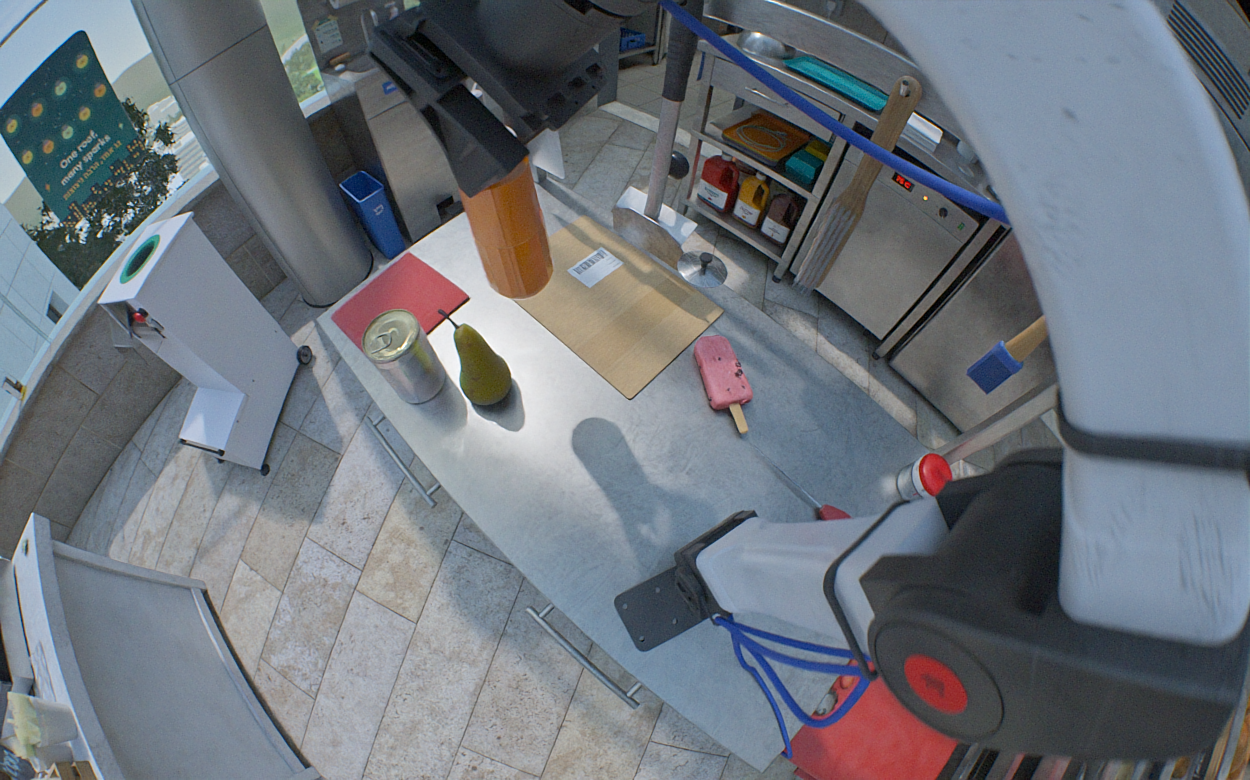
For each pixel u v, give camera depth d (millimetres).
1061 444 1452
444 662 1093
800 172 1329
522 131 172
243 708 824
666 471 498
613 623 421
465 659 1102
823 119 130
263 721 847
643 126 2362
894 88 222
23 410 633
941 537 133
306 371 1522
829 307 1732
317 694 994
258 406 1266
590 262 637
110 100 538
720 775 946
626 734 1016
